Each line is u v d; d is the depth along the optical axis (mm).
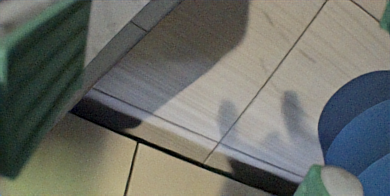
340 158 464
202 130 609
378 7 460
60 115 262
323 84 543
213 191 544
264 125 597
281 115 583
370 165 392
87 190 432
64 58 51
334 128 510
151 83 558
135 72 547
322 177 71
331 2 463
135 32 218
